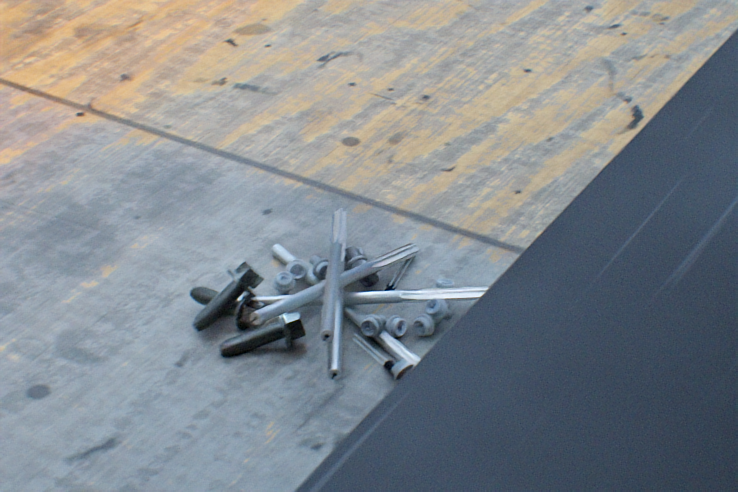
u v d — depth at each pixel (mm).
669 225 572
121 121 1109
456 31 1210
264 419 852
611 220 575
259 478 815
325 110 1117
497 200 1021
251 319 850
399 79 1151
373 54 1183
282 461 825
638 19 1222
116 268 966
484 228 995
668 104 642
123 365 891
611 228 571
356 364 888
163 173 1053
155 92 1141
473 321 528
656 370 506
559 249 561
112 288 950
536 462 472
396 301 913
